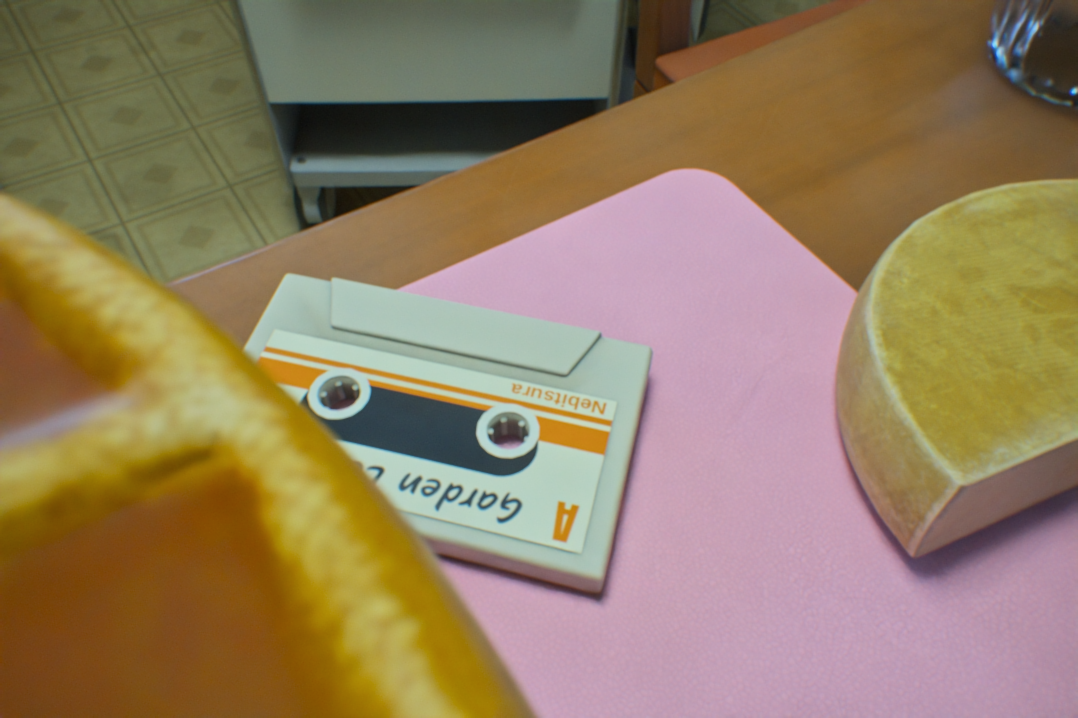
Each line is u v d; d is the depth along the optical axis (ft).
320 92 3.549
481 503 0.660
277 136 3.693
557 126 4.040
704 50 2.605
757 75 1.058
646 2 2.570
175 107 4.723
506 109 4.115
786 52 1.084
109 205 4.274
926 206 0.921
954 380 0.645
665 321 0.811
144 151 4.510
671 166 0.963
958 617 0.645
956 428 0.617
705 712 0.605
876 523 0.689
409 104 4.139
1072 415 0.628
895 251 0.734
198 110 4.710
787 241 0.872
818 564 0.668
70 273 0.179
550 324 0.754
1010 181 0.942
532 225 0.910
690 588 0.656
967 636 0.637
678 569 0.665
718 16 5.220
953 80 1.045
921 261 0.727
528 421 0.700
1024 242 0.744
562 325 0.753
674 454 0.725
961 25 1.109
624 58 4.070
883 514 0.665
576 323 0.810
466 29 3.353
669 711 0.605
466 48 3.413
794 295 0.829
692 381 0.770
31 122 4.635
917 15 1.124
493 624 0.640
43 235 0.186
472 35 3.373
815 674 0.620
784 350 0.790
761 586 0.657
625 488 0.706
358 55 3.427
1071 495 0.704
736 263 0.855
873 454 0.655
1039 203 0.781
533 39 3.392
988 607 0.650
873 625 0.641
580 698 0.609
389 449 0.688
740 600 0.651
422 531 0.650
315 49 3.405
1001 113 1.008
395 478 0.673
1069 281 0.713
